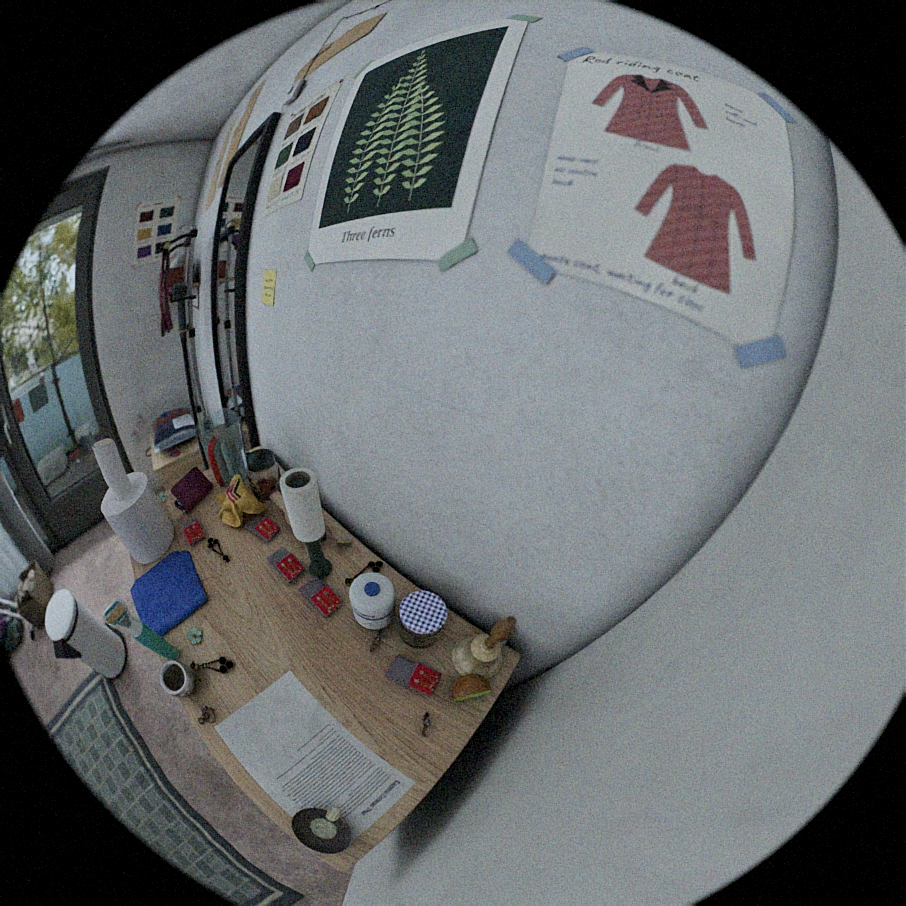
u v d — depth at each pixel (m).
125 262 0.420
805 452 0.086
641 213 0.120
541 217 0.161
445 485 0.346
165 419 1.038
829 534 0.052
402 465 0.375
